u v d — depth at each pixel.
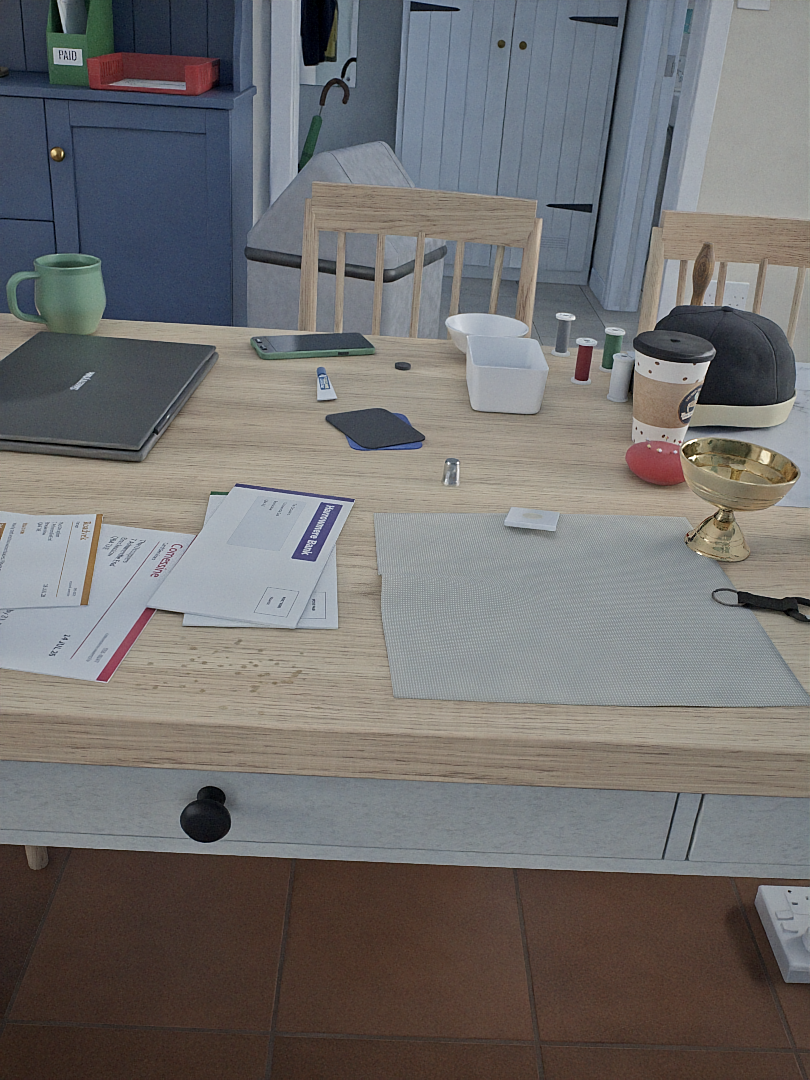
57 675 0.673
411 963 1.398
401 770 0.660
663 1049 1.305
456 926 1.460
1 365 1.140
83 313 1.287
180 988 1.339
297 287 2.365
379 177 2.373
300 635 0.735
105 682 0.670
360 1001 1.340
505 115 4.577
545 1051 1.291
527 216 1.693
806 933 1.419
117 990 1.329
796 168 2.857
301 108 5.209
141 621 0.736
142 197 2.472
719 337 1.117
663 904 1.521
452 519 0.914
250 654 0.710
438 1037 1.301
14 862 1.510
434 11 4.384
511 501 0.957
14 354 1.176
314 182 1.706
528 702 0.681
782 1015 1.361
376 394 1.190
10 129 2.392
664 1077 1.269
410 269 2.346
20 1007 1.297
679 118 2.874
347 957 1.400
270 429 1.075
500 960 1.412
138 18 2.646
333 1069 1.251
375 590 0.798
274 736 0.647
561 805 0.723
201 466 0.981
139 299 2.585
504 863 0.751
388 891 1.510
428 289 2.499
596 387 1.264
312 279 1.760
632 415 1.184
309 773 0.660
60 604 0.746
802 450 1.120
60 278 1.262
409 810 0.725
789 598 0.813
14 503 0.888
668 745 0.653
